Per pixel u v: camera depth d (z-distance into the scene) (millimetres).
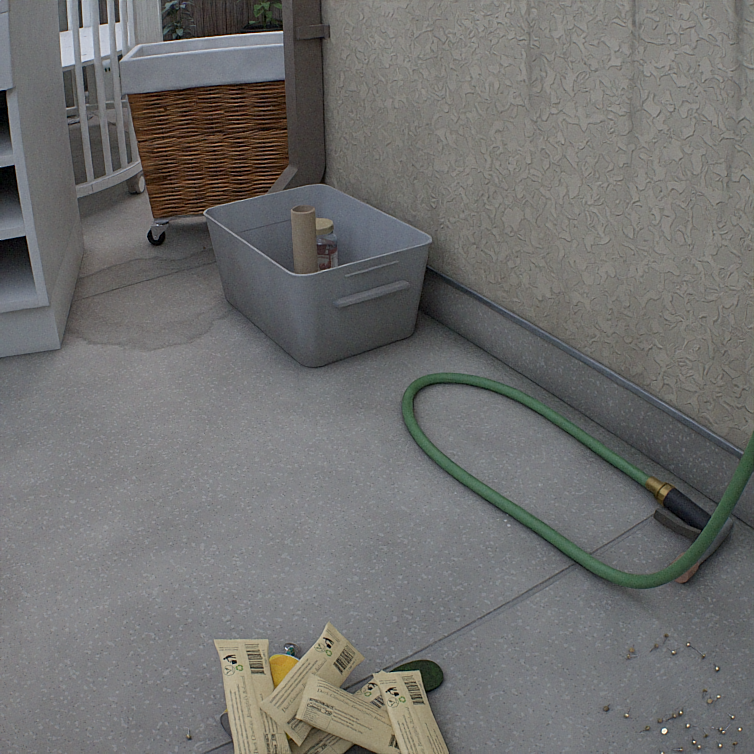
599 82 1145
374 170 1761
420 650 976
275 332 1626
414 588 1069
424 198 1635
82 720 867
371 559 1119
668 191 1104
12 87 1314
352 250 1826
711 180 1029
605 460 1297
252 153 2024
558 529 1159
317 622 1019
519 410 1429
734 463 1136
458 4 1351
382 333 1612
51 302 1601
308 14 1722
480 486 1223
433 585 1073
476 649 972
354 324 1557
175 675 939
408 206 1693
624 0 1040
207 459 1323
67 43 2702
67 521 1186
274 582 1082
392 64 1580
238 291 1727
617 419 1341
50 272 1618
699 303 1118
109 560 1115
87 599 1046
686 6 948
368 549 1137
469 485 1237
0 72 1292
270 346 1644
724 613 987
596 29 1109
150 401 1476
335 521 1189
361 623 1017
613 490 1230
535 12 1202
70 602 1040
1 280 1646
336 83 1781
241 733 766
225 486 1262
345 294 1504
